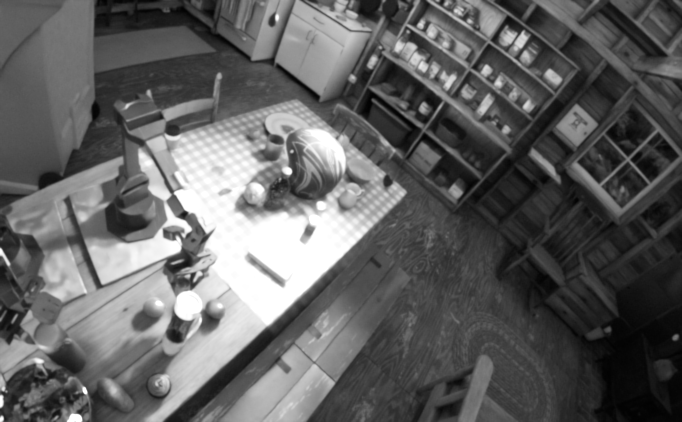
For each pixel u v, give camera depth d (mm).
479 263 2862
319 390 1142
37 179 1374
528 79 2560
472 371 1433
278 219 1207
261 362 1120
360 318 1435
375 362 1802
